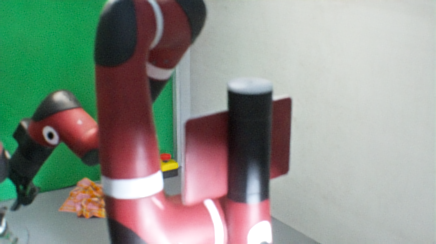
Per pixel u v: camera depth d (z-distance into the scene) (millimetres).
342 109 1955
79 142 1439
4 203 2226
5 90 2156
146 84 1115
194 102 2648
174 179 2464
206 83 2552
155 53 1254
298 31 2060
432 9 1609
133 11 1092
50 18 2186
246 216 1211
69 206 2215
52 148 1513
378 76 1811
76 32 2250
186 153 1151
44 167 2307
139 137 1118
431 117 1674
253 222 1215
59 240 1978
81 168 2397
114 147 1118
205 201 1249
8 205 2211
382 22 1762
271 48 2187
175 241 1182
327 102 2005
